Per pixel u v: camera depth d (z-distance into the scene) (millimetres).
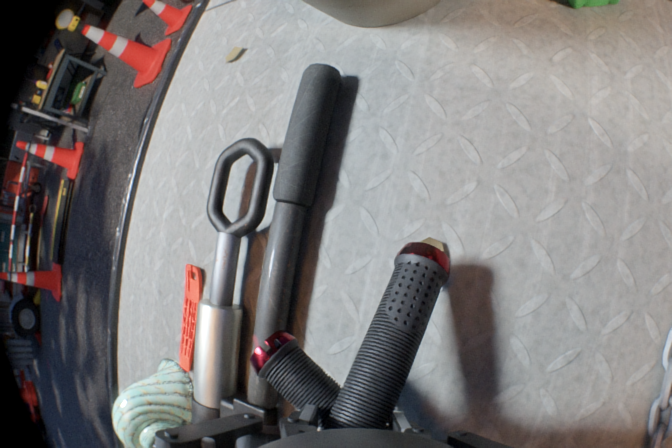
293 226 264
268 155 280
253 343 262
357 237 270
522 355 217
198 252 334
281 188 260
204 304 266
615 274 199
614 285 199
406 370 176
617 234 201
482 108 245
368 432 59
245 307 302
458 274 239
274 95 320
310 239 284
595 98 214
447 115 255
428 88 263
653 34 193
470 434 134
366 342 182
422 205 254
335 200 280
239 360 300
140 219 388
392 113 271
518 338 219
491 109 243
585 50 218
